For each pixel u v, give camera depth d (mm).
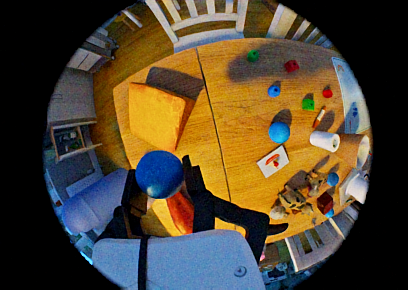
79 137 868
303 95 196
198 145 265
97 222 580
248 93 218
